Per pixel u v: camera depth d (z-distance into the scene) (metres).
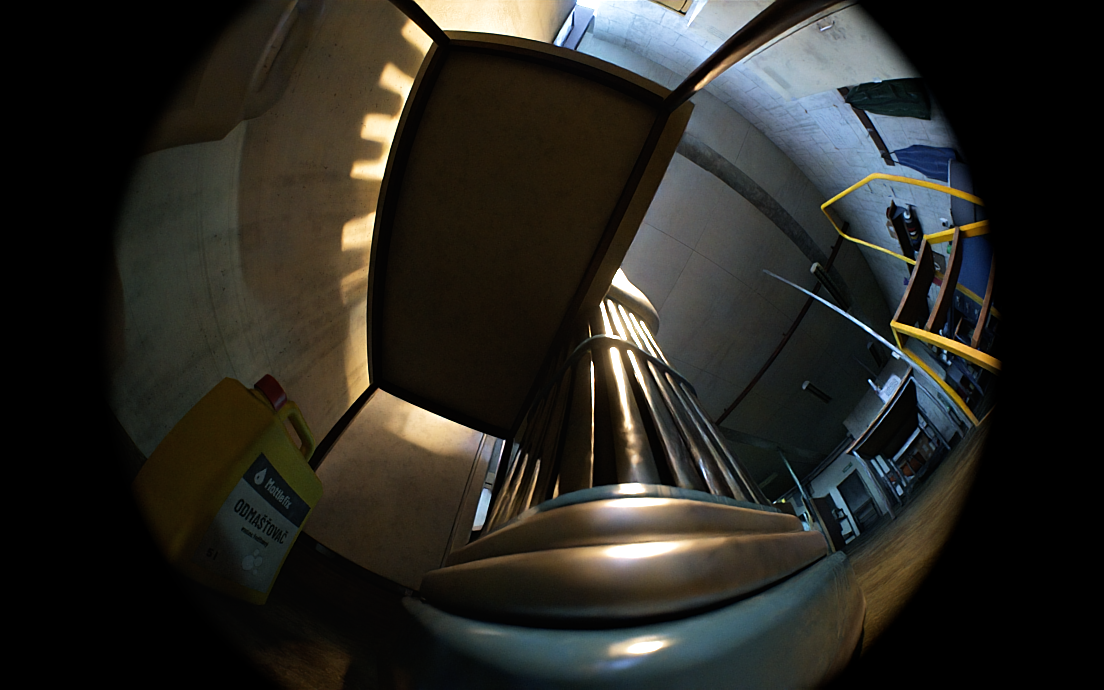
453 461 0.874
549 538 0.124
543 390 0.515
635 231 0.552
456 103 0.430
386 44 0.276
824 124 1.000
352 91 0.303
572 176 0.506
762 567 0.074
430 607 0.106
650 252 2.836
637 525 0.114
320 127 0.293
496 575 0.097
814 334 3.052
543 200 0.537
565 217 0.551
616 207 0.513
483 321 0.692
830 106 0.750
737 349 3.329
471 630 0.058
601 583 0.074
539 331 0.693
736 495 0.209
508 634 0.055
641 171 0.458
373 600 0.339
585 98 0.416
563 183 0.515
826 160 1.419
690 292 3.016
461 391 0.823
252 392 0.177
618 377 0.340
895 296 1.975
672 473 0.198
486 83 0.406
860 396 3.653
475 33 0.331
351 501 0.567
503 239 0.585
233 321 0.267
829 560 0.077
